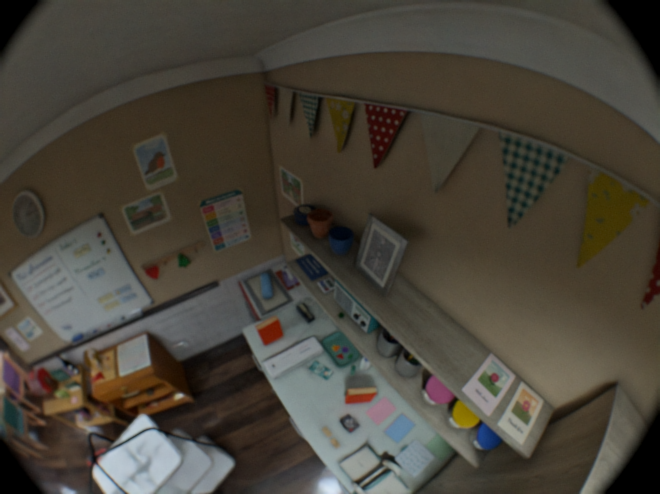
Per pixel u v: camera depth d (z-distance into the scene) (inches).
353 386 46.42
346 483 28.55
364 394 38.18
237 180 56.20
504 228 17.54
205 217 56.02
